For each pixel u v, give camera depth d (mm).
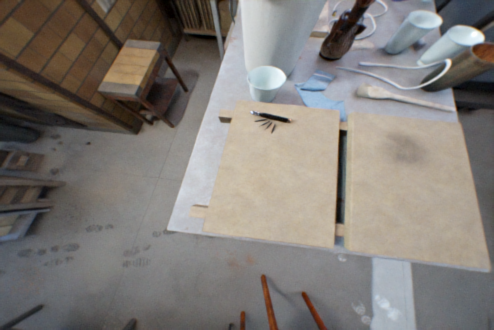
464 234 200
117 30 897
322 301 916
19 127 1110
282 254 986
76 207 1063
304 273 956
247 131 241
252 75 256
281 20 196
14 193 899
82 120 1012
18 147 1187
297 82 317
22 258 974
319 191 215
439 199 212
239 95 307
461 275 956
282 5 180
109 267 962
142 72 837
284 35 217
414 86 315
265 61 266
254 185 217
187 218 241
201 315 895
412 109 299
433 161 228
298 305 910
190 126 1244
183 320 888
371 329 879
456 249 195
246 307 907
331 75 318
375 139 237
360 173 222
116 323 883
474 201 212
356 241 197
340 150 275
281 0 175
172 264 968
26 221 954
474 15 726
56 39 656
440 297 924
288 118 235
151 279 945
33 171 1134
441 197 213
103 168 1142
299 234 199
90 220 1040
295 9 184
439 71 275
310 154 230
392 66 325
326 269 963
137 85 813
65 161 1157
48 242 1001
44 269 957
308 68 327
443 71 265
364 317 894
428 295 926
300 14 191
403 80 319
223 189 215
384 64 331
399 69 327
